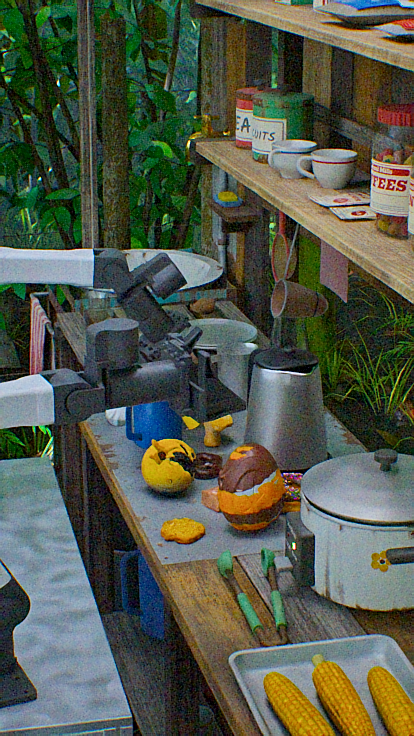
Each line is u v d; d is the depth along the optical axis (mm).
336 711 1838
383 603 2121
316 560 2159
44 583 2333
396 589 2112
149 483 2549
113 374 2003
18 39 4523
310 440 2599
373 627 2121
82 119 4054
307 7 2540
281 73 2973
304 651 2014
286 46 2946
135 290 2558
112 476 2656
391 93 2514
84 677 2057
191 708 2424
